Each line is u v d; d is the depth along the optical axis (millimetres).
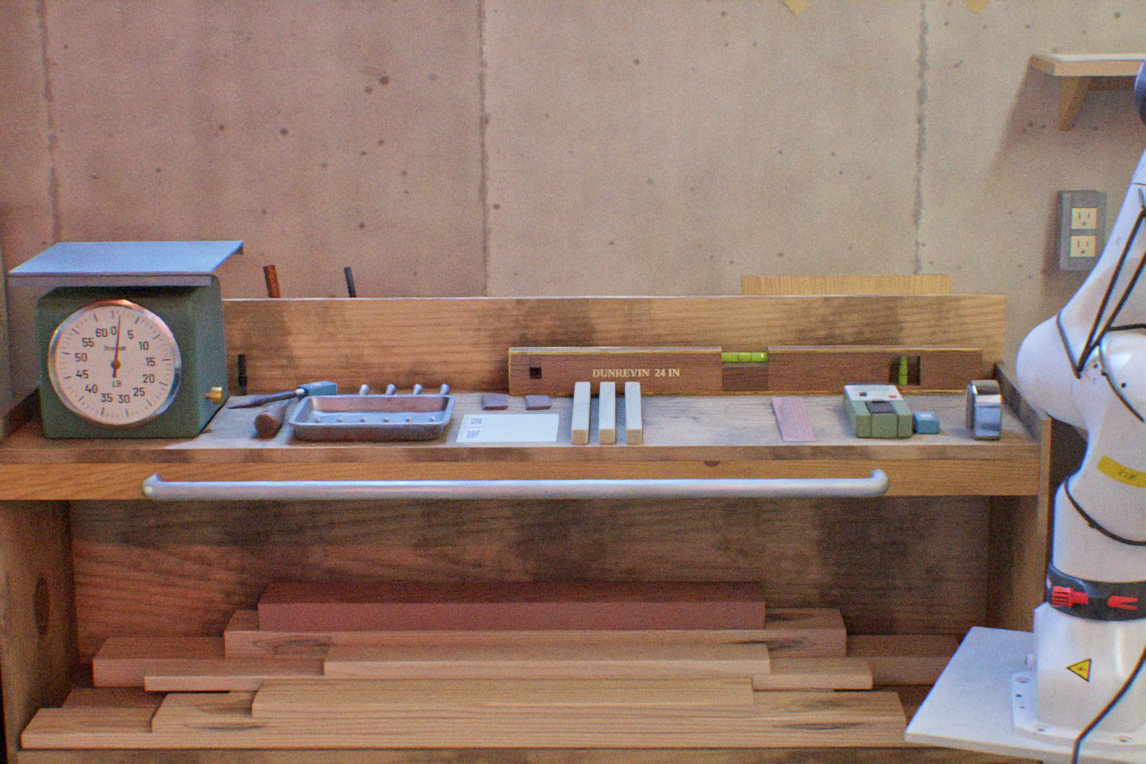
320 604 2761
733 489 2431
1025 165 2962
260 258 3015
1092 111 2944
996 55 2930
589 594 2785
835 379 2729
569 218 2992
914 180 2970
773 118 2955
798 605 2843
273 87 2961
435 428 2503
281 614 2765
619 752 2564
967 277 2999
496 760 2569
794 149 2964
